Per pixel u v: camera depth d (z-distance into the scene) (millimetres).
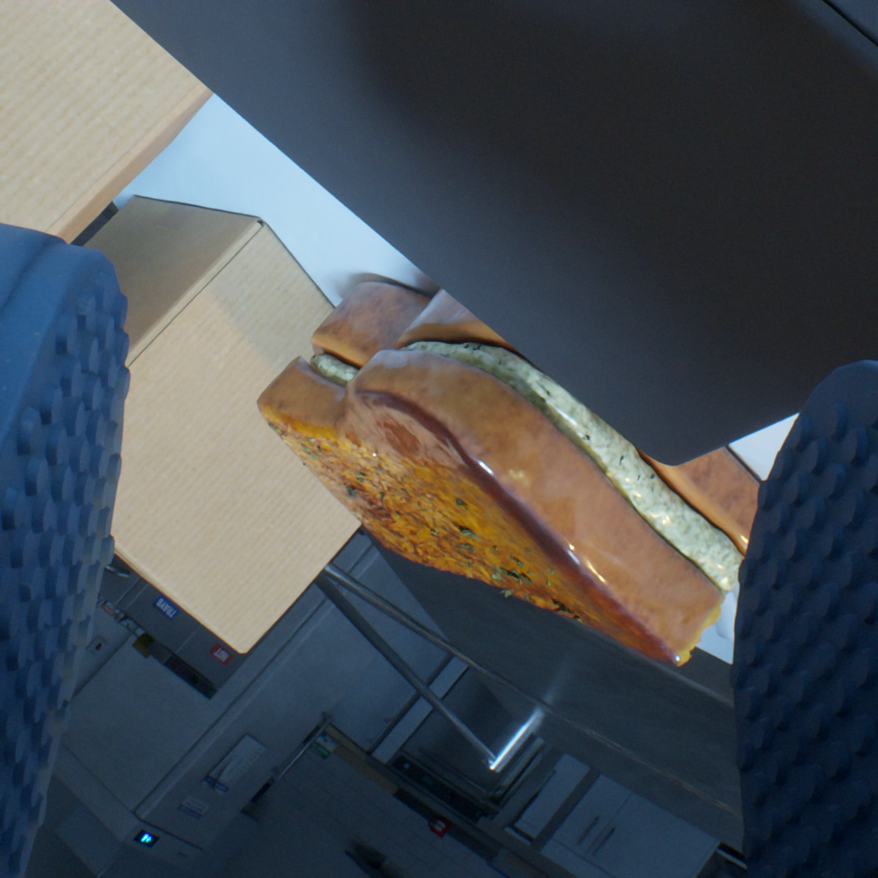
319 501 377
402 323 314
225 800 4295
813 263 132
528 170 160
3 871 66
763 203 131
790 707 81
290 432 310
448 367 250
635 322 170
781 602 87
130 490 339
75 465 79
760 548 95
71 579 81
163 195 425
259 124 210
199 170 379
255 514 363
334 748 5647
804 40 110
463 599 609
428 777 5048
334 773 5700
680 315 160
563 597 271
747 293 145
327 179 206
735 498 264
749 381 160
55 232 253
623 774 766
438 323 271
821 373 147
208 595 353
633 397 188
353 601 4564
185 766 4047
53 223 252
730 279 146
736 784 564
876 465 77
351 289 363
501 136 158
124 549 337
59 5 266
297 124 199
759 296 144
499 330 204
